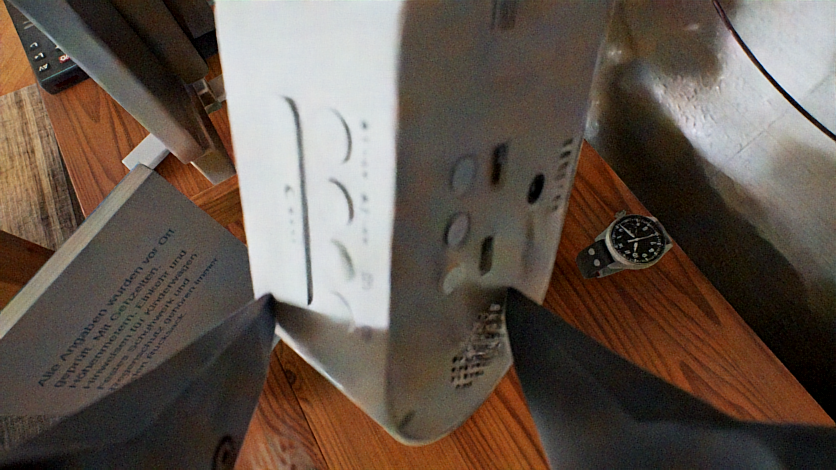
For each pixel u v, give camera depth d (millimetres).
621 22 504
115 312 231
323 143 82
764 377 401
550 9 90
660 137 539
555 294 435
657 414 74
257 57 88
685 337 415
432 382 112
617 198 466
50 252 354
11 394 202
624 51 521
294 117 85
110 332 235
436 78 73
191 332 299
